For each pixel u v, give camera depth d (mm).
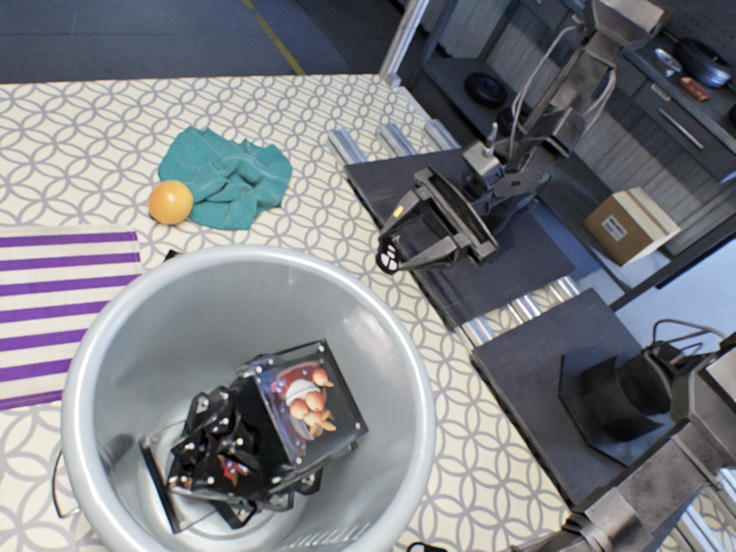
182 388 555
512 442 730
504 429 739
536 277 912
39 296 600
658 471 376
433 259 579
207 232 756
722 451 381
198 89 952
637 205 2124
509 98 2762
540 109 777
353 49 2852
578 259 2411
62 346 576
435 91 2909
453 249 570
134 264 675
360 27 3060
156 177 784
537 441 691
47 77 1846
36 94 795
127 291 364
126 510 288
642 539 352
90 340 332
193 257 402
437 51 3249
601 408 731
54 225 668
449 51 3172
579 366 800
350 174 894
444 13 2428
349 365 497
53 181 709
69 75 1895
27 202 673
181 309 432
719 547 703
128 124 830
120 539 273
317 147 978
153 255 697
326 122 1040
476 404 748
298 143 964
